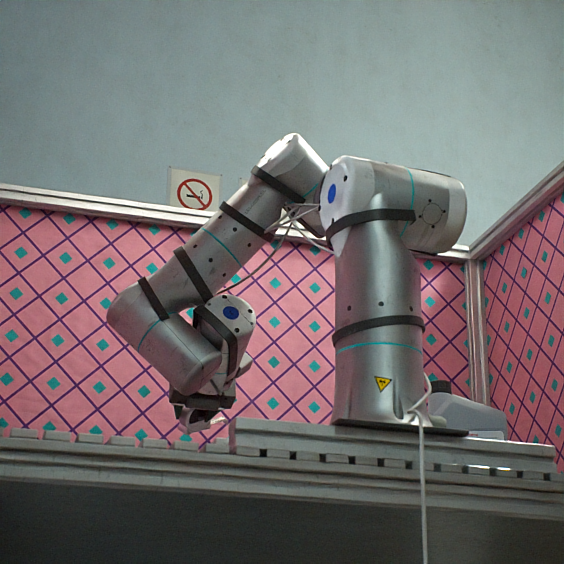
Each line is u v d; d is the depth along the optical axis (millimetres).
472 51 4413
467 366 3015
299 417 2836
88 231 2860
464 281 3106
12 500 1635
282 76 4097
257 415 2808
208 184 3845
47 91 3782
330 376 2898
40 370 2701
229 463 1396
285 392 2849
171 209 2900
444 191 1670
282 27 4172
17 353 2701
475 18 4476
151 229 2908
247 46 4095
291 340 2904
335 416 1540
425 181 1666
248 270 2941
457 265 3118
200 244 2006
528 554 2014
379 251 1594
